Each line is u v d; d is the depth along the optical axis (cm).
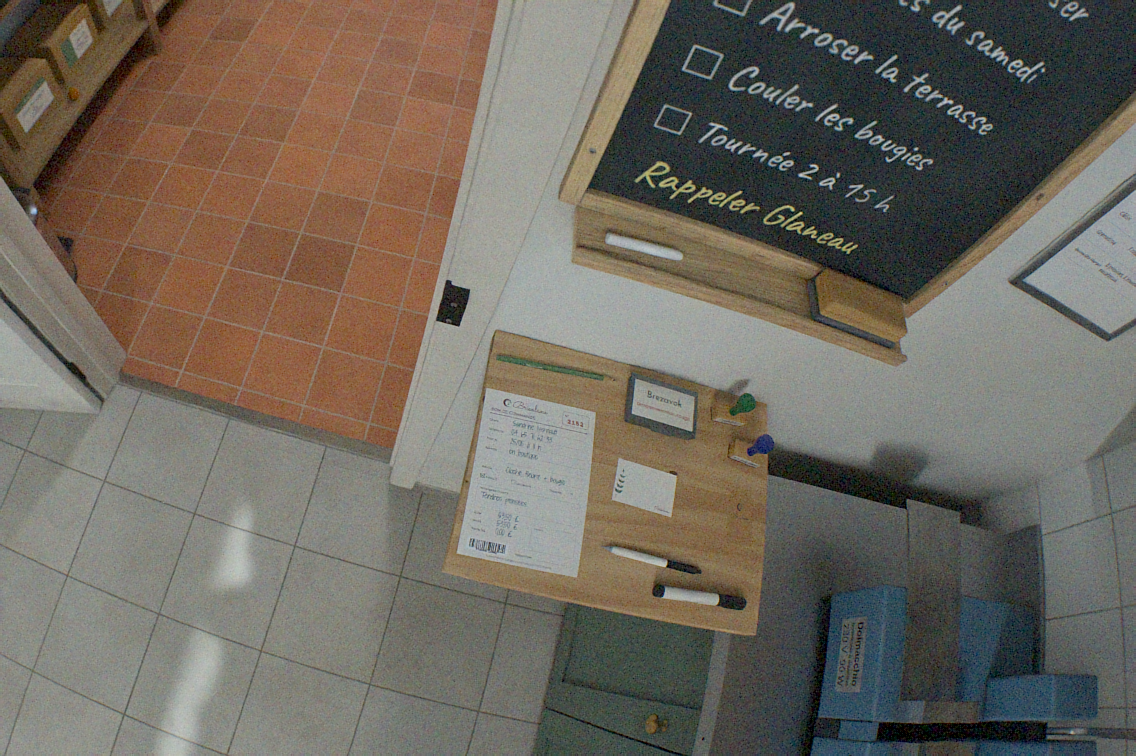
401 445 131.9
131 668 143.8
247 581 153.7
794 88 32.1
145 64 250.2
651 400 69.3
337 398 175.7
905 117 28.8
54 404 170.9
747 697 58.3
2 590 153.3
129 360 184.2
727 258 47.4
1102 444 41.4
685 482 65.9
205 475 167.2
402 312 187.3
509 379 73.3
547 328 72.6
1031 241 29.7
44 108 205.9
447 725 134.6
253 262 198.1
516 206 54.5
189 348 185.1
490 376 73.6
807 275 45.6
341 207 206.7
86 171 221.7
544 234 57.6
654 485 66.0
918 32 23.4
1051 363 37.9
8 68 196.3
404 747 132.7
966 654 44.7
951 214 32.5
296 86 236.7
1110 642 32.7
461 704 136.8
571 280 62.6
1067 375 37.5
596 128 42.0
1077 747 26.5
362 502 162.0
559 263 60.8
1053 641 43.0
